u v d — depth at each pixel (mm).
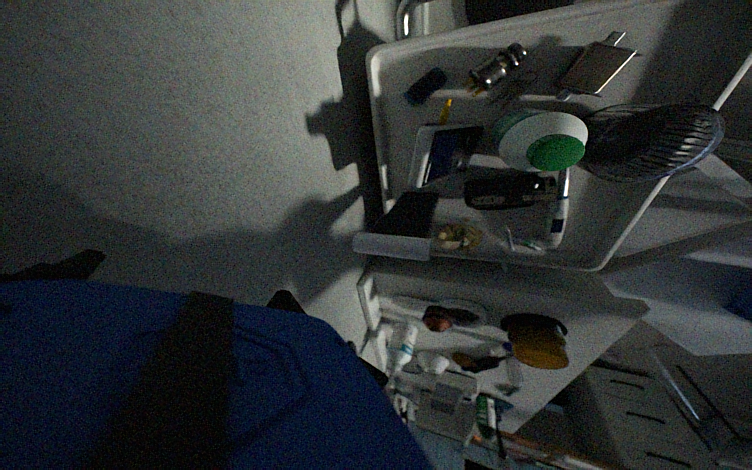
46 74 117
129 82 146
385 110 387
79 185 132
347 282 490
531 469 1786
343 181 422
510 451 1615
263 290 271
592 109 308
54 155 122
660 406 1509
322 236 377
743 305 503
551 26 272
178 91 170
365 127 484
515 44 275
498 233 471
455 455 1894
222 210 213
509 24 271
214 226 208
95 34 131
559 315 474
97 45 132
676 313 586
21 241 116
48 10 116
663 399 1541
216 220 209
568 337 508
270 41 240
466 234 456
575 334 495
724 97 256
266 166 254
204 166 194
